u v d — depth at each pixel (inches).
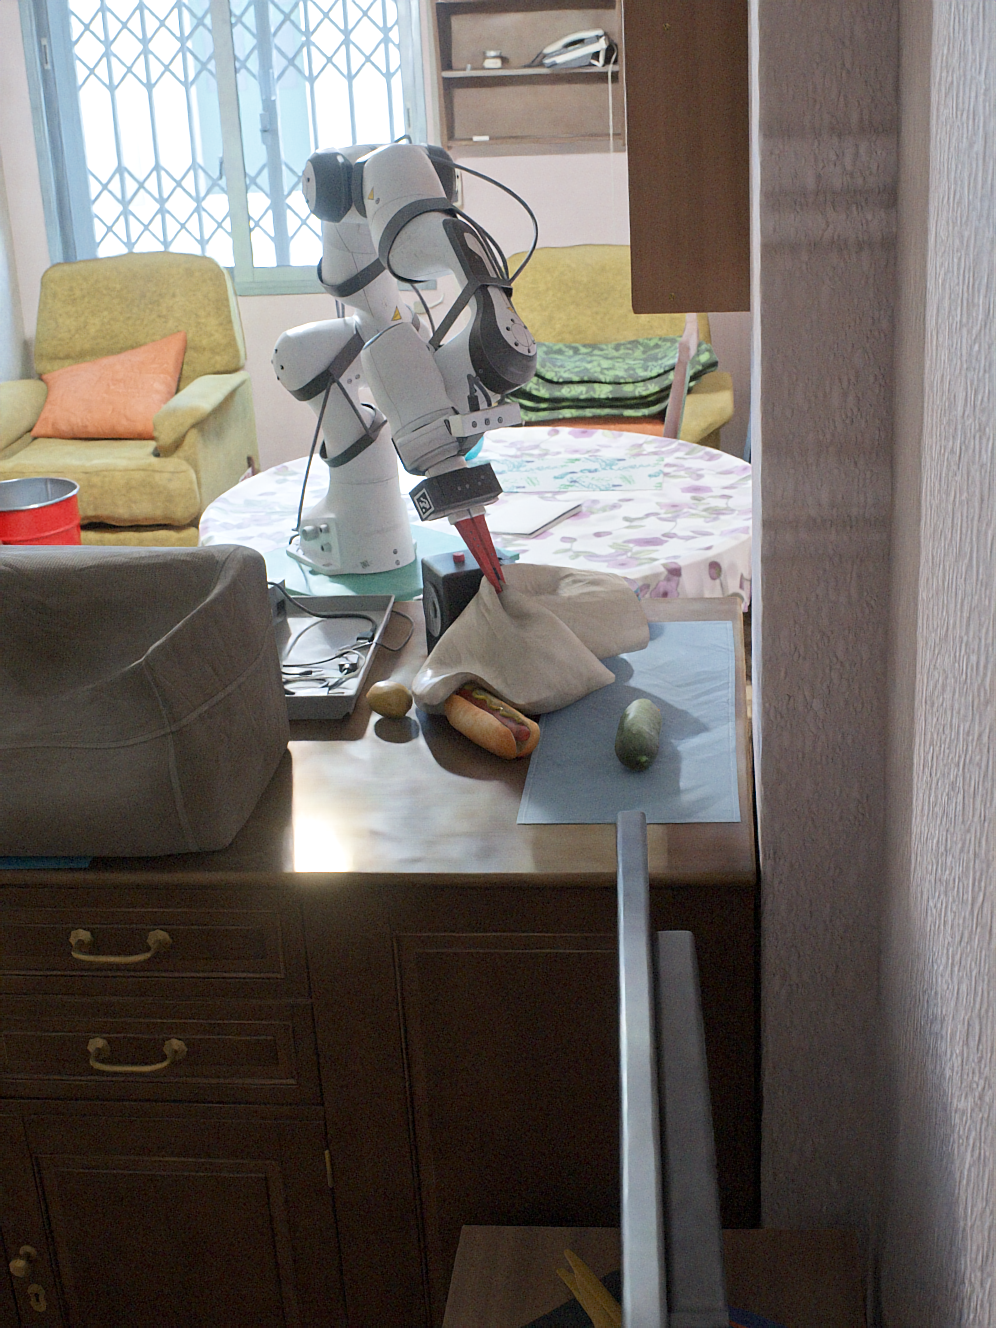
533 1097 74.58
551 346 209.65
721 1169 75.11
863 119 60.18
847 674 67.11
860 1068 73.01
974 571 43.95
